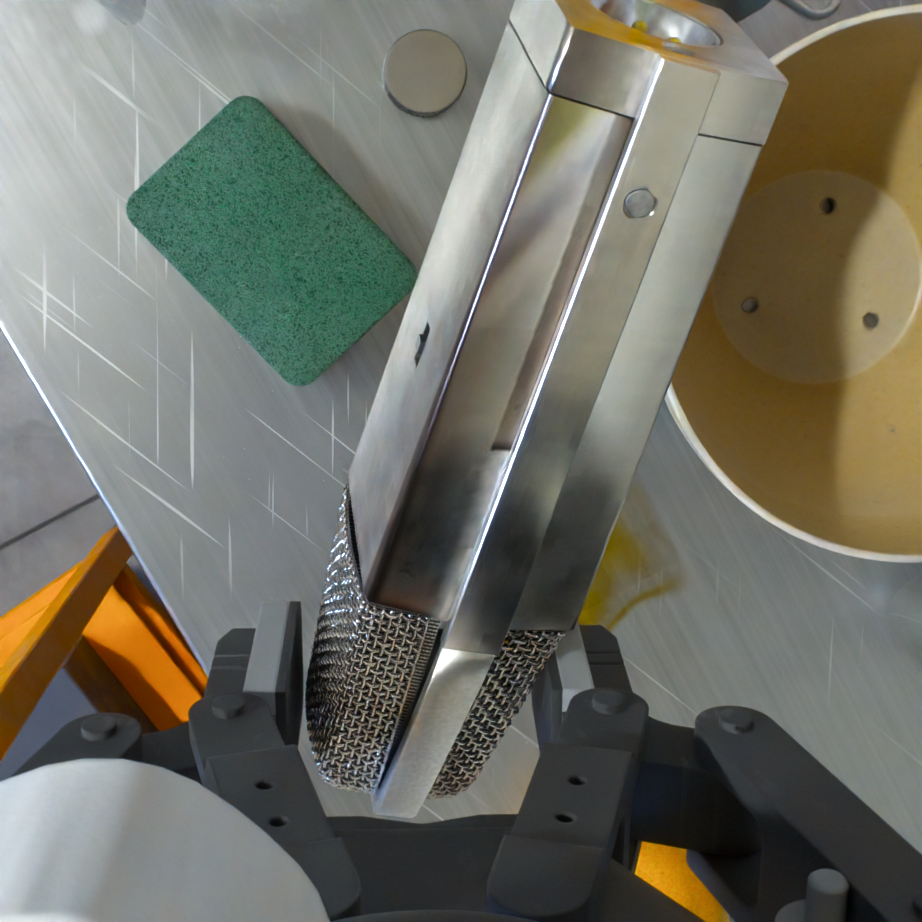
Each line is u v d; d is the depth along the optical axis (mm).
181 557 601
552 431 214
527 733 624
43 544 1478
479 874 190
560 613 237
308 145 580
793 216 594
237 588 605
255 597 606
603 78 190
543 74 194
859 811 202
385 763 260
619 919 181
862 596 626
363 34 576
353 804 622
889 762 638
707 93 190
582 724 224
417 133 583
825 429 586
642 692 625
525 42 205
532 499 220
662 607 620
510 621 231
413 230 588
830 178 593
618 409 217
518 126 201
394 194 586
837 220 596
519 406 214
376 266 558
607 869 188
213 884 80
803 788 207
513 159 200
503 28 579
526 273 204
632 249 200
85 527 1479
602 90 191
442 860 193
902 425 582
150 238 550
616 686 245
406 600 231
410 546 226
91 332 585
